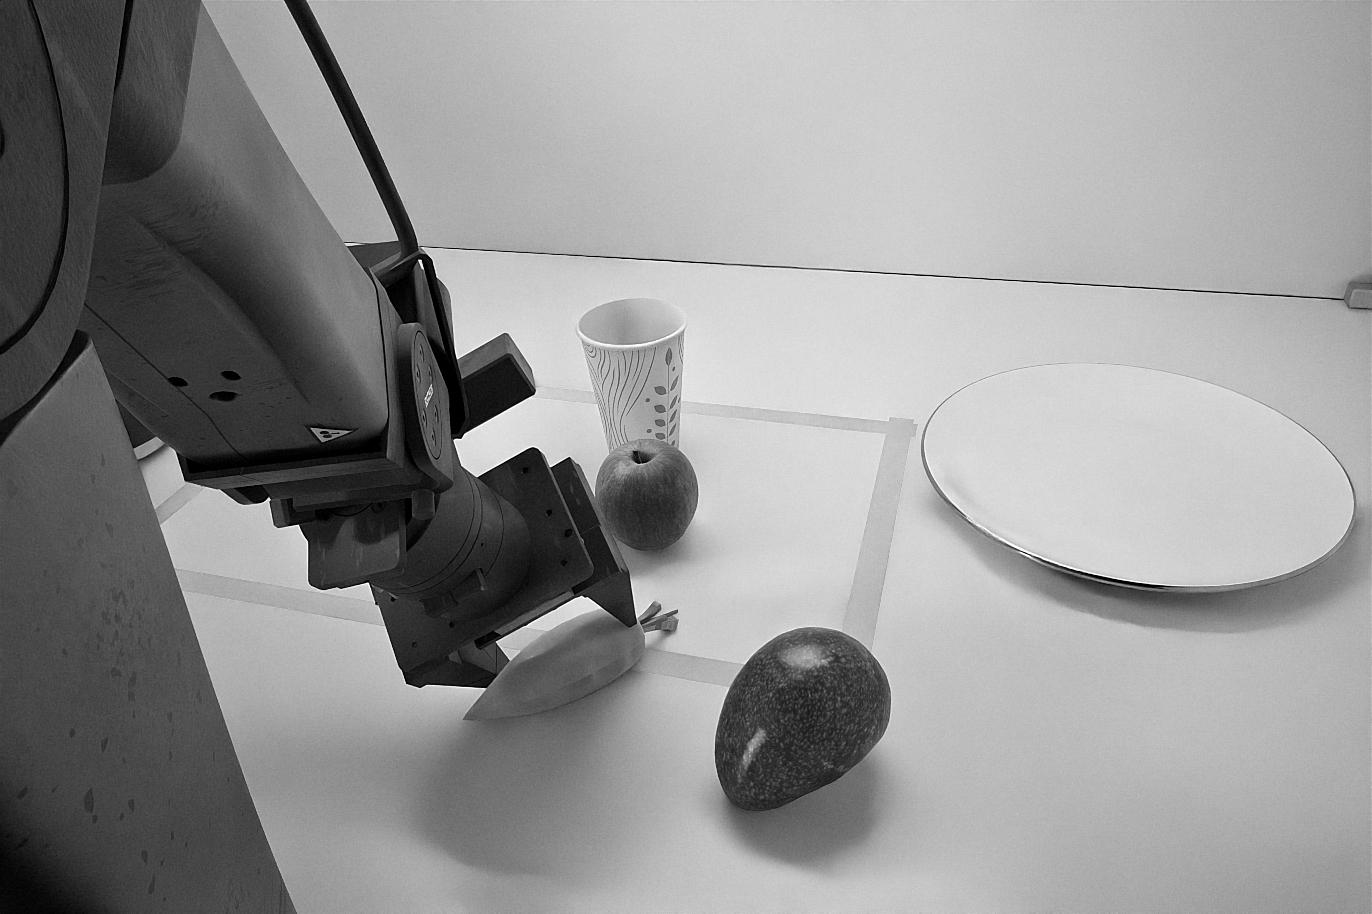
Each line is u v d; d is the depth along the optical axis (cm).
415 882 46.6
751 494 70.6
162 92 14.7
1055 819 47.3
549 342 92.6
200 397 23.9
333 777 52.0
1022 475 69.1
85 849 10.2
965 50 87.6
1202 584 56.7
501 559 43.7
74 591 10.4
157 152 15.0
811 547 65.3
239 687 57.9
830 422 77.9
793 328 91.9
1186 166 87.7
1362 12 78.0
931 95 90.4
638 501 62.0
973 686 54.5
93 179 10.8
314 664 59.1
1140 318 89.3
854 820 47.9
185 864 12.1
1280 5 79.3
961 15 86.2
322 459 28.1
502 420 81.3
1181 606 58.6
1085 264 94.8
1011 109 89.2
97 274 18.0
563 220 108.2
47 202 9.8
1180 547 61.8
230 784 13.8
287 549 68.6
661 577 63.7
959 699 53.8
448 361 42.1
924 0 86.3
